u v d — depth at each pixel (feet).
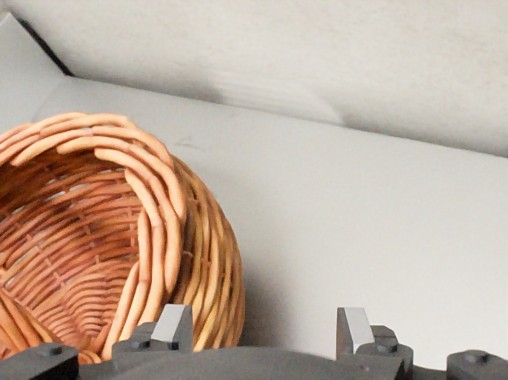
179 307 0.826
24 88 3.141
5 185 2.513
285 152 2.551
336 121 2.587
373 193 2.331
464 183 2.222
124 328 1.825
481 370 0.652
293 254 2.338
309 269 2.288
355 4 2.088
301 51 2.376
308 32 2.285
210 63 2.692
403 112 2.363
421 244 2.180
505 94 2.074
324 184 2.422
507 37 1.908
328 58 2.336
